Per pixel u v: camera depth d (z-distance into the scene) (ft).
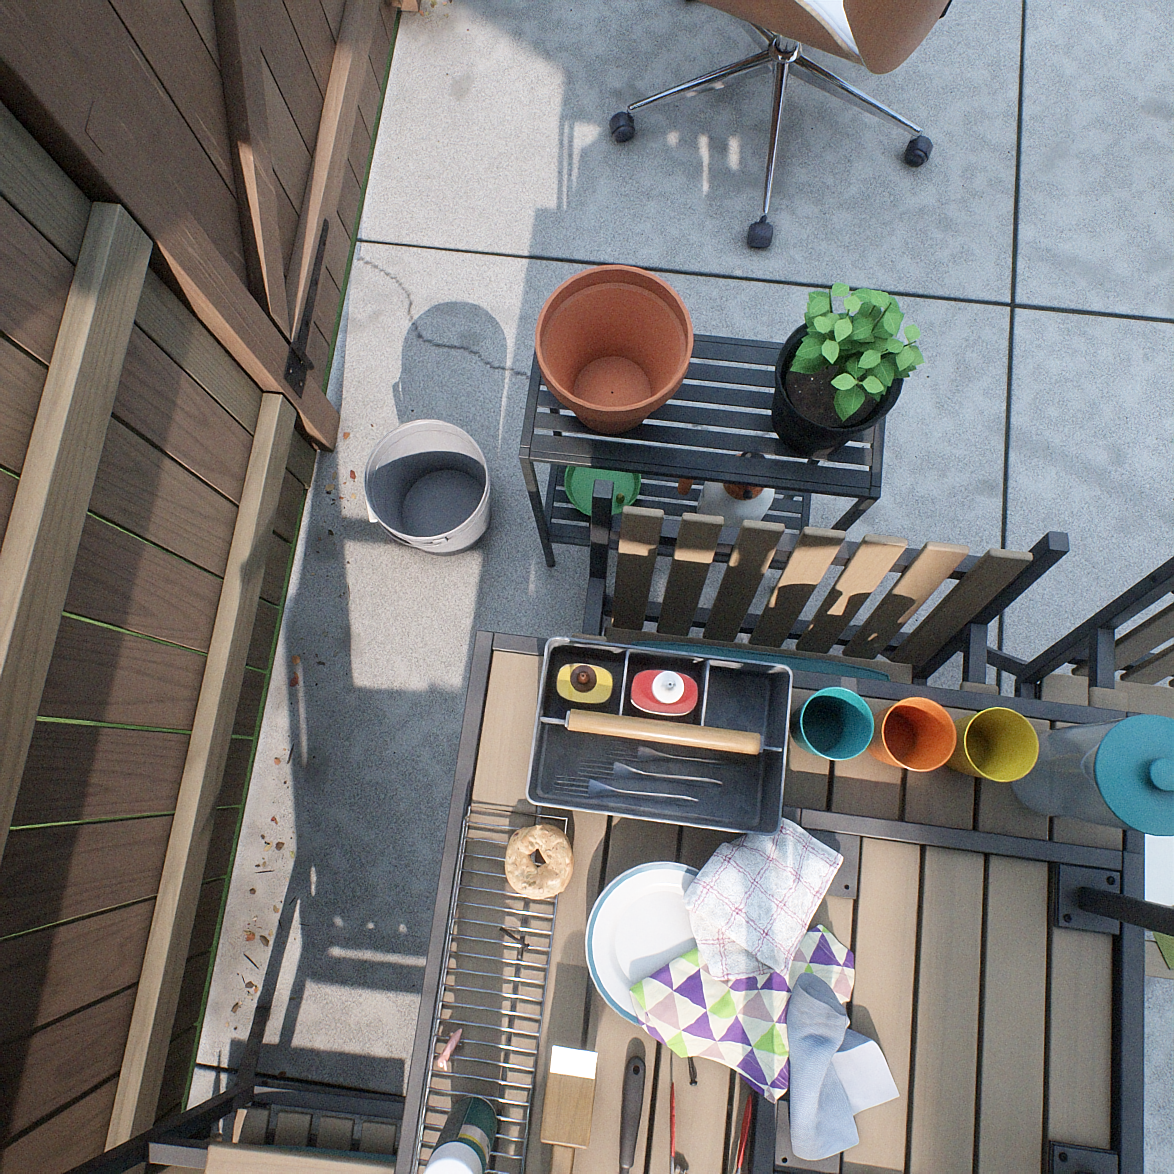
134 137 3.829
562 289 3.807
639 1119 3.647
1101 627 4.221
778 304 6.951
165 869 5.145
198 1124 4.245
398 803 6.283
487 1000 3.799
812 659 4.871
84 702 4.196
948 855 3.804
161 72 4.185
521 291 7.045
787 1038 3.590
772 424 4.271
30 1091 4.137
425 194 7.246
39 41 3.198
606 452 4.270
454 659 6.475
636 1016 3.656
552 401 4.331
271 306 5.405
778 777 3.610
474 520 5.972
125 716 4.569
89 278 3.722
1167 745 3.168
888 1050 3.659
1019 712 3.964
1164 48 7.294
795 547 3.761
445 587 6.584
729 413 4.289
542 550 6.617
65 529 3.684
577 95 7.385
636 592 4.354
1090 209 7.027
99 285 3.718
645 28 7.493
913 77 7.315
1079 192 7.060
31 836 3.918
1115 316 6.858
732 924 3.603
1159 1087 5.770
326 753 6.369
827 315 3.484
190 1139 3.976
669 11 7.519
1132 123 7.166
